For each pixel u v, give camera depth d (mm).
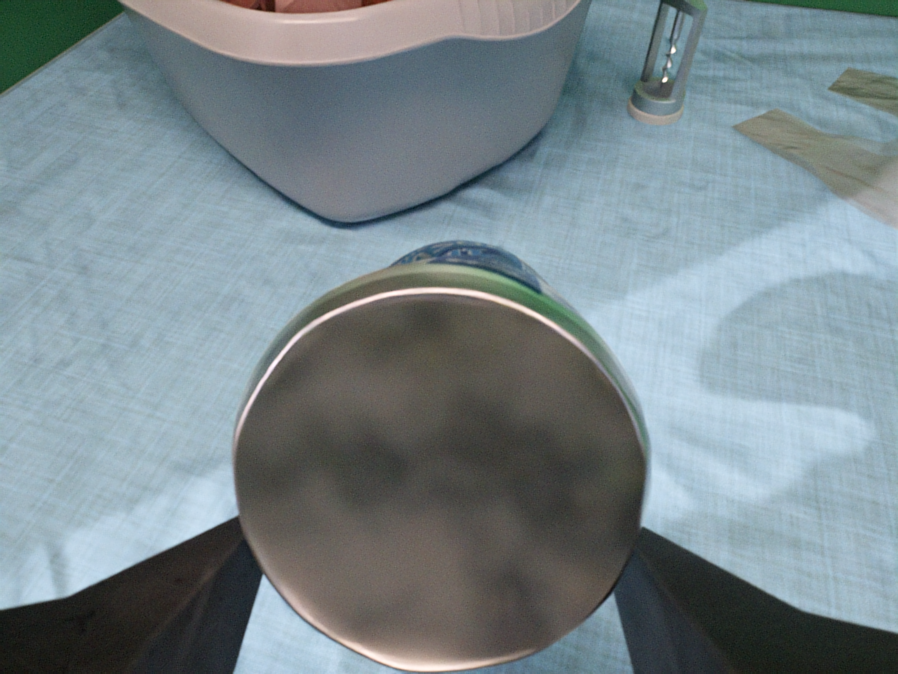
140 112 494
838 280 366
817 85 513
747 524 270
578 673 233
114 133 475
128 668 67
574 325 90
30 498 281
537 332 87
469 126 367
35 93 514
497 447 96
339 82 296
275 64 268
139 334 344
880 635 77
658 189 424
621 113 487
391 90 311
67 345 339
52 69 541
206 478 287
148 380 323
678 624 83
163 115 491
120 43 572
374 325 90
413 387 94
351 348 91
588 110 491
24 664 67
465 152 383
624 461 91
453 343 91
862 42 562
